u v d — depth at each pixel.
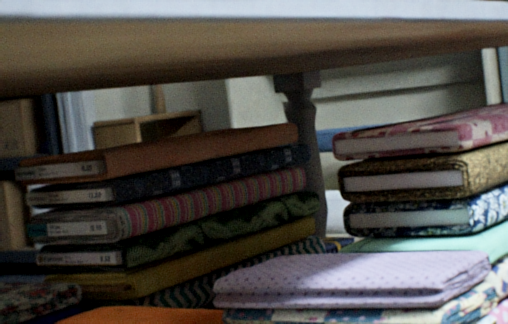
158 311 1.268
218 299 1.061
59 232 1.473
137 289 1.444
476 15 0.956
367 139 1.234
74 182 1.557
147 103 4.463
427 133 1.190
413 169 1.185
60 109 4.172
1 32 0.539
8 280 4.392
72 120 4.137
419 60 3.798
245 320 1.050
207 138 1.636
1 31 0.534
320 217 2.348
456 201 1.178
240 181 1.706
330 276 1.010
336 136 1.255
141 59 0.977
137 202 1.496
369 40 1.137
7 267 4.812
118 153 1.454
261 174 1.775
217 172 1.646
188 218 1.569
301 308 1.024
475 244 1.135
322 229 2.358
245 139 1.724
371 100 3.922
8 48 0.651
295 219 1.827
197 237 1.584
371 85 3.871
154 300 1.485
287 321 1.022
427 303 0.941
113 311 1.297
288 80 2.328
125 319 1.233
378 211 1.232
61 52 0.748
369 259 1.077
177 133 4.373
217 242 1.686
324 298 0.997
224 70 1.583
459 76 3.678
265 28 0.751
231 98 3.822
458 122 1.228
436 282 0.940
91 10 0.516
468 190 1.151
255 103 3.947
